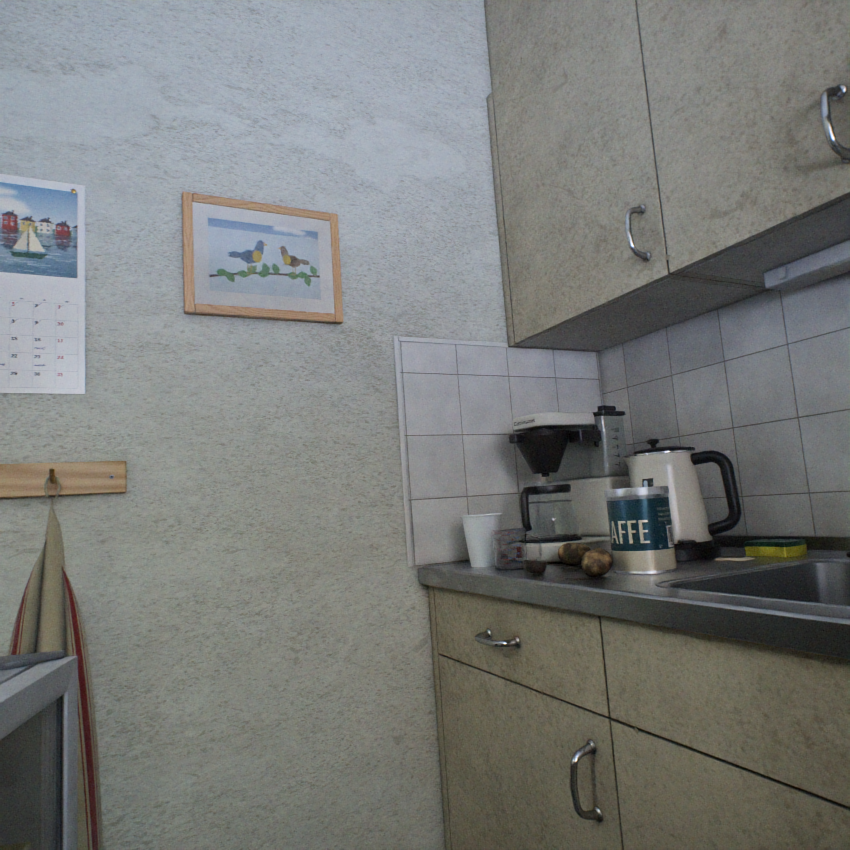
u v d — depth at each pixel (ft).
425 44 5.571
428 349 5.126
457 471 5.079
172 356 4.273
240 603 4.233
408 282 5.148
